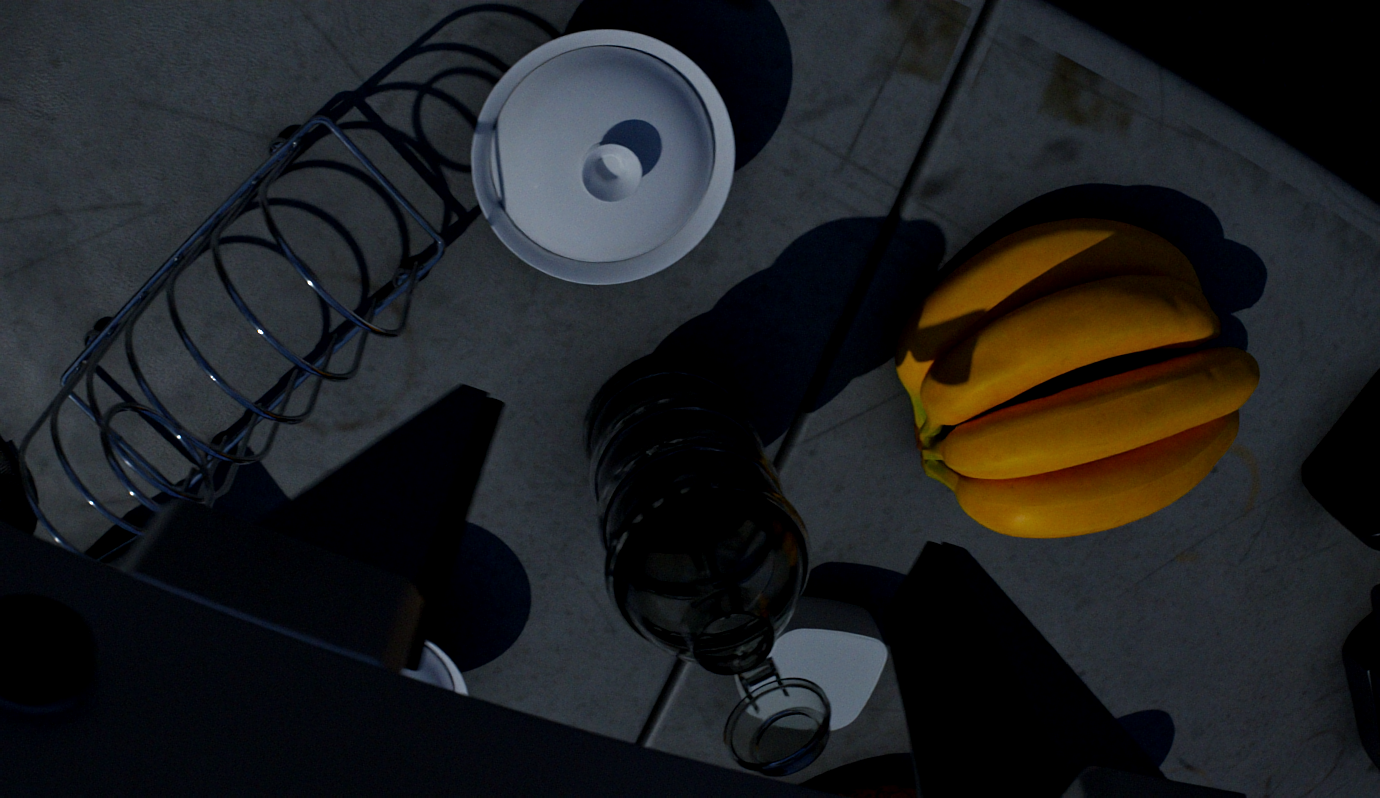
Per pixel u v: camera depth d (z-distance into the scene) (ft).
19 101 1.277
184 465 1.545
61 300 1.404
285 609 0.210
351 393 1.548
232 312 1.464
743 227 1.550
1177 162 1.628
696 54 1.436
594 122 1.264
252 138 1.371
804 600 1.812
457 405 0.362
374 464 0.301
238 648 0.165
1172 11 4.035
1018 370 1.478
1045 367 1.472
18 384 1.440
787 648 1.752
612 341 1.588
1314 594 2.122
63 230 1.364
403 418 1.579
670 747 1.939
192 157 1.364
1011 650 0.342
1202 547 1.983
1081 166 1.602
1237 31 4.116
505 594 1.737
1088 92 1.553
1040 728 0.299
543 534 1.702
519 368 1.579
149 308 1.437
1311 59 4.226
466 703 0.176
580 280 1.378
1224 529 1.975
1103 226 1.558
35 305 1.398
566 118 1.259
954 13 1.470
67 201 1.349
